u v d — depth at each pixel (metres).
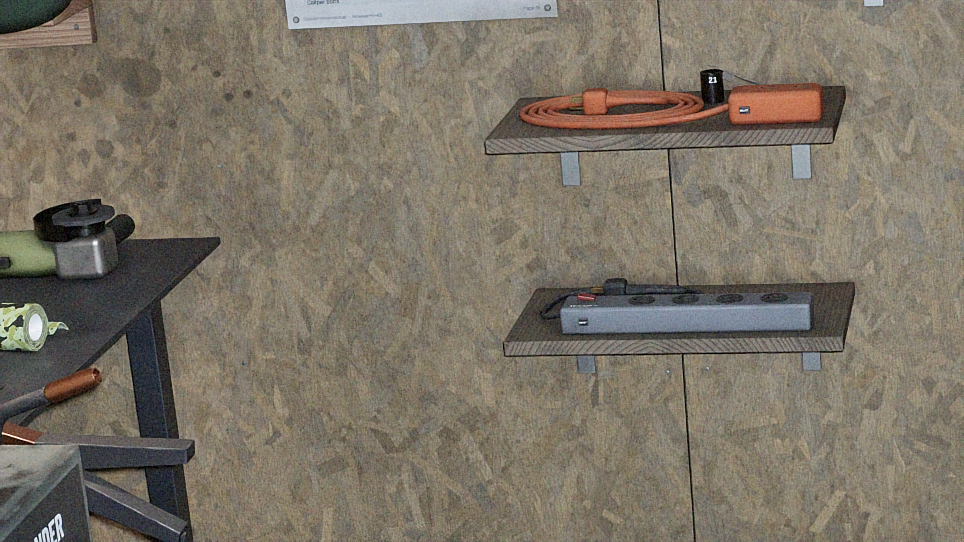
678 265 3.075
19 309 2.717
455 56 3.052
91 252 2.971
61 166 3.219
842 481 3.120
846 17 2.929
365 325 3.196
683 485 3.170
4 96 3.205
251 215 3.182
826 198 3.006
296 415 3.260
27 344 2.714
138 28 3.133
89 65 3.165
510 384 3.178
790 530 3.157
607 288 3.017
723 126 2.807
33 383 2.624
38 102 3.197
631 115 2.869
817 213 3.014
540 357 3.156
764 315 2.865
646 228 3.069
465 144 3.086
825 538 3.150
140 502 2.443
